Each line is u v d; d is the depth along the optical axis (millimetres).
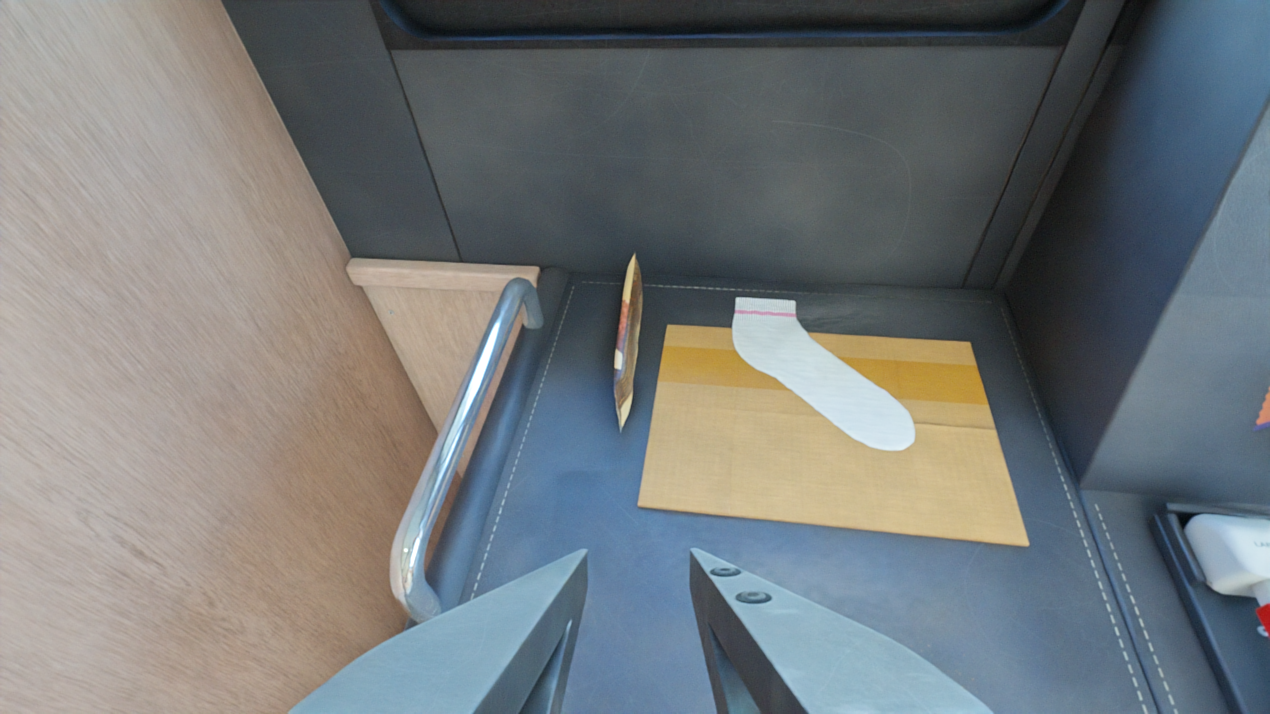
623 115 573
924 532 474
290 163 648
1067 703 395
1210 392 434
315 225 693
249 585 629
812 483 509
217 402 575
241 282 594
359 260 752
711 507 500
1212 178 375
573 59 542
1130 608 431
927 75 509
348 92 597
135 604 507
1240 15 361
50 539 439
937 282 660
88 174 448
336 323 741
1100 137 495
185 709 562
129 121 476
